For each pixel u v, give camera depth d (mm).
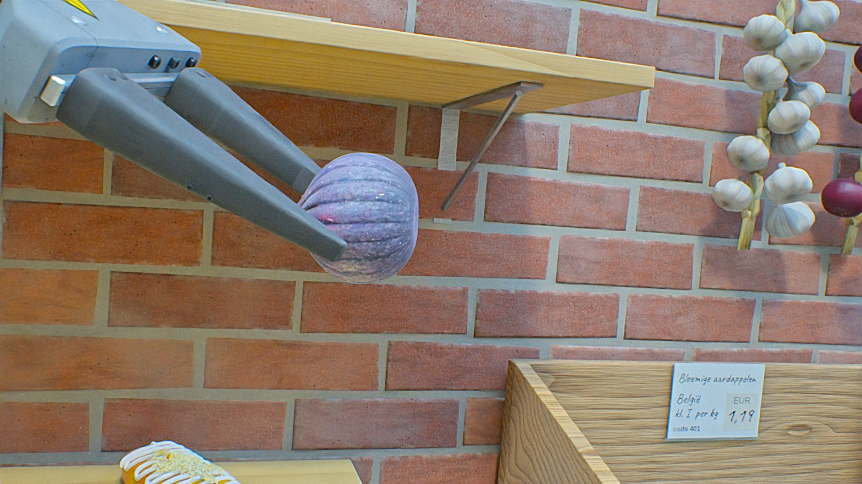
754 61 964
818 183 1106
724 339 1084
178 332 877
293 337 915
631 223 1028
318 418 929
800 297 1117
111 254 847
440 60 628
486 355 984
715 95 1045
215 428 897
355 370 938
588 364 984
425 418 969
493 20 947
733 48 1046
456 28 935
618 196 1017
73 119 265
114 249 847
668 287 1051
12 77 257
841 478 1116
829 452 1106
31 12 259
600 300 1022
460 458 986
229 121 352
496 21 948
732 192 977
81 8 298
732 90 1052
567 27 976
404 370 954
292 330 914
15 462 842
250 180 282
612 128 1007
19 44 255
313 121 897
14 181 815
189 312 876
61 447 852
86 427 858
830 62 1093
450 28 933
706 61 1035
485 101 840
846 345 1148
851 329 1146
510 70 648
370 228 299
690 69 1029
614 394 998
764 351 1103
